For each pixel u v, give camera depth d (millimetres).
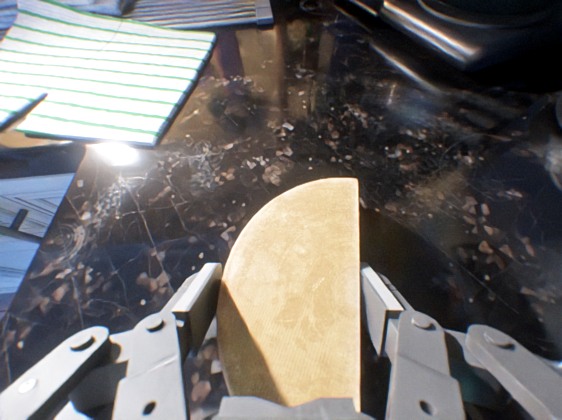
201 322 84
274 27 284
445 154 166
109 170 171
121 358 60
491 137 174
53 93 216
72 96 212
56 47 267
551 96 196
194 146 180
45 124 194
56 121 195
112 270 131
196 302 79
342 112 195
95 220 148
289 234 109
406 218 141
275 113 198
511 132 175
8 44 269
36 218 336
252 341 86
